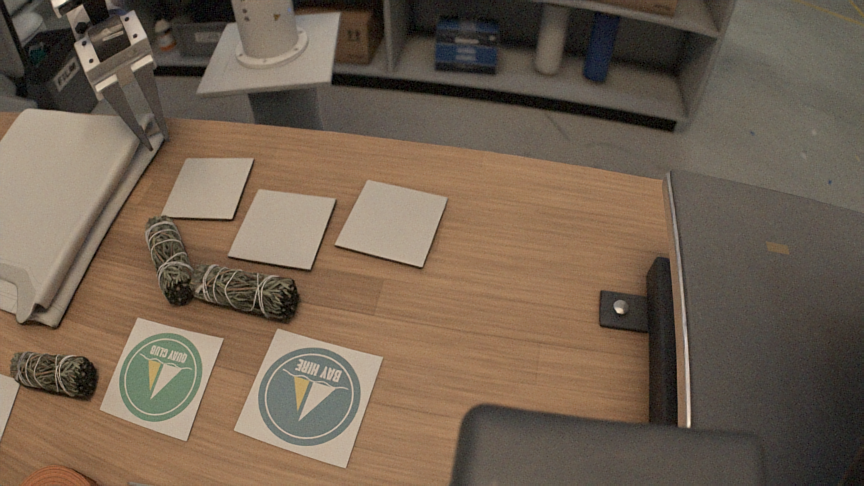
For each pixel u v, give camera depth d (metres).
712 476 0.167
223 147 0.633
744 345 0.322
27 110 0.636
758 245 0.374
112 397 0.431
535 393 0.446
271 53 0.782
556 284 0.513
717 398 0.300
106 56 0.476
